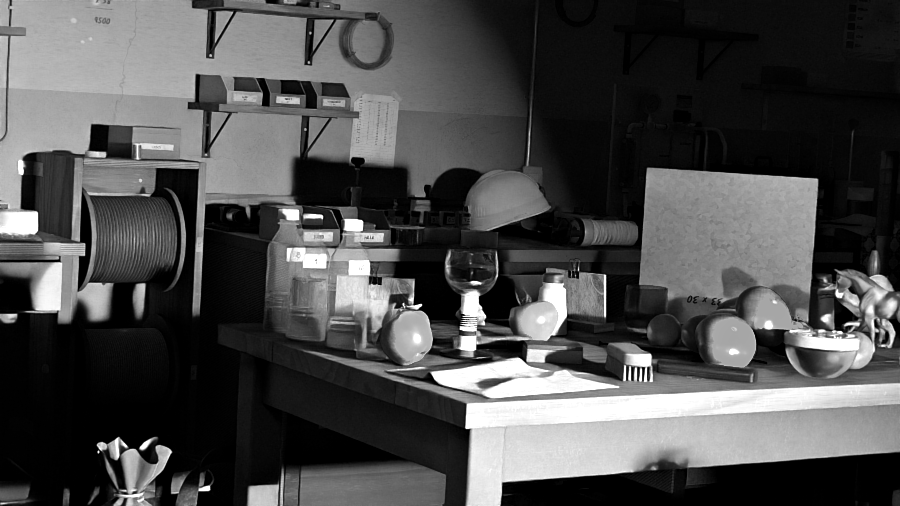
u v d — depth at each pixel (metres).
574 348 2.803
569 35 5.406
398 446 2.619
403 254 4.373
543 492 5.388
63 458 4.070
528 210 4.882
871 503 5.503
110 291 4.700
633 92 5.307
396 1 5.072
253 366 2.996
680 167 5.433
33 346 4.547
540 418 2.441
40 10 4.522
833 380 2.793
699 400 2.592
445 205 5.189
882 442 2.872
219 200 4.809
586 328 3.223
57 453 4.061
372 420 2.685
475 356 2.782
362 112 5.049
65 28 4.561
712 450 2.679
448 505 2.466
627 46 5.521
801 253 3.360
